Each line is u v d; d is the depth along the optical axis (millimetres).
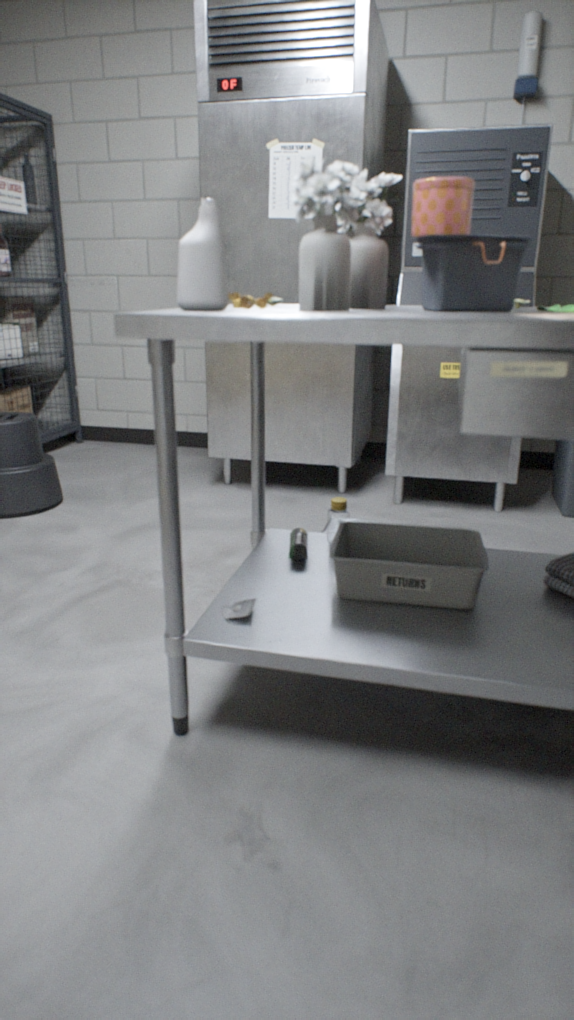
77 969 961
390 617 1465
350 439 2999
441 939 1009
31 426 2854
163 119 3541
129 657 1769
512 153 2637
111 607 2044
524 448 3614
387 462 2934
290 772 1354
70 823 1222
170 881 1104
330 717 1528
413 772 1356
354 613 1482
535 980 950
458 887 1096
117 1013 903
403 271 2876
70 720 1511
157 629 1914
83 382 4122
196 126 3510
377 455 3817
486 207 2715
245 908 1057
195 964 969
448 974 957
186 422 4042
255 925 1029
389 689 1635
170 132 3552
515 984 944
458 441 2833
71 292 3960
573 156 3152
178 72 3453
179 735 1462
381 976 954
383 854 1159
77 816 1238
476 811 1256
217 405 3101
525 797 1291
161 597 2111
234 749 1420
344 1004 916
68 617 1980
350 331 1065
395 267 3490
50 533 2650
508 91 3134
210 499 3086
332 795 1293
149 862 1140
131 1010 907
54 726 1490
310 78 2596
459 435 2824
